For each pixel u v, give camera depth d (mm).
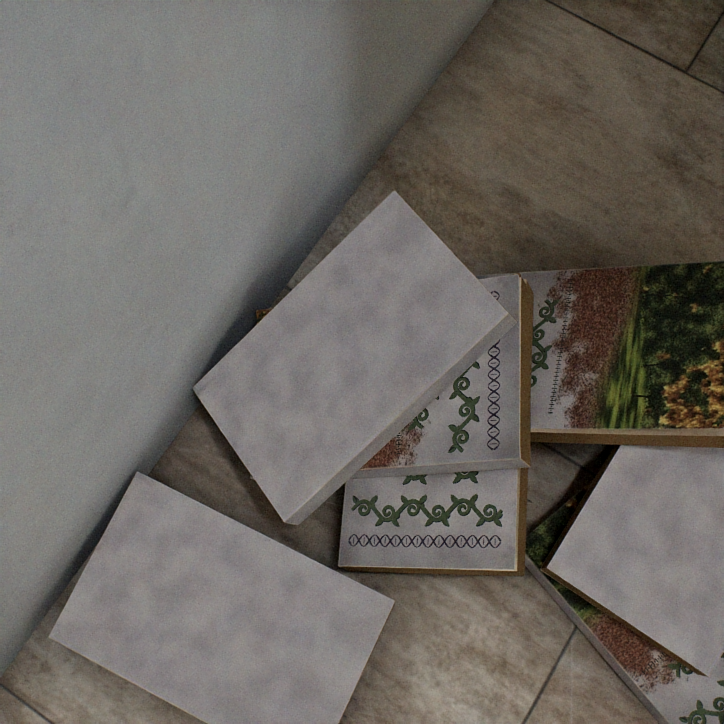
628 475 577
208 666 570
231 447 636
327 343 585
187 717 581
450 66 733
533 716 580
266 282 634
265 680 566
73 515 554
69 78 336
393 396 560
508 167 705
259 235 578
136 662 572
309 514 582
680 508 573
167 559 586
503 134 714
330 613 574
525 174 703
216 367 612
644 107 721
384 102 650
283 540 616
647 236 686
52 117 339
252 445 589
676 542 569
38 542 530
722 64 734
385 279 579
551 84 728
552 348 604
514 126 716
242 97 461
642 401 559
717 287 569
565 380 590
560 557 566
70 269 406
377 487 591
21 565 526
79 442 507
